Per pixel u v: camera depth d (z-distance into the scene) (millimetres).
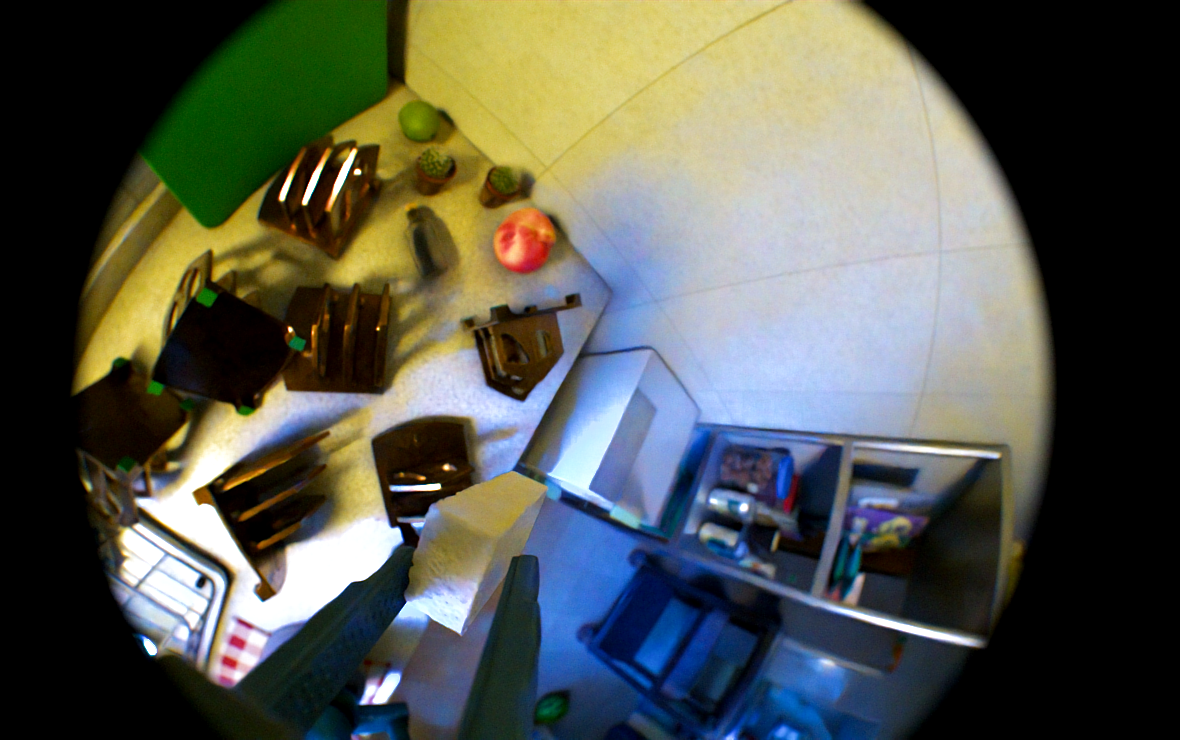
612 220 425
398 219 333
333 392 287
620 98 253
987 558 200
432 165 287
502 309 305
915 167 137
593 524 1676
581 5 166
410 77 293
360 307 301
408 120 284
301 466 275
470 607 93
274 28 90
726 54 163
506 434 439
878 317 296
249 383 222
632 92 241
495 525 105
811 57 124
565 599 1565
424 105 281
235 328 179
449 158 297
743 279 395
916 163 134
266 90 137
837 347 384
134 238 112
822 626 1289
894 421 410
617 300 590
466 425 403
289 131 200
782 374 513
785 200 263
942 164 114
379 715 223
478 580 93
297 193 238
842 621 1214
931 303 223
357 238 304
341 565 295
